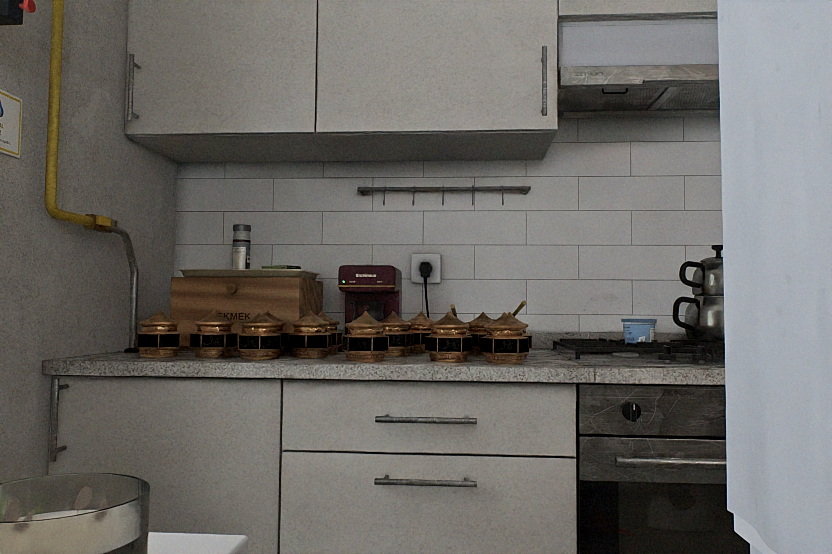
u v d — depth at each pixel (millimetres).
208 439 1383
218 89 1697
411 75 1664
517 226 1946
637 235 1920
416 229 1966
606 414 1324
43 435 1395
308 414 1372
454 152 1871
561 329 1920
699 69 1613
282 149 1852
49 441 1406
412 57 1666
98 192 1599
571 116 1937
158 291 1912
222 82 1697
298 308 1687
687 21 1654
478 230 1953
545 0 1651
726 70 626
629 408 1310
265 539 1363
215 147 1835
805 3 483
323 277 1977
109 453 1396
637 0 1635
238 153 1904
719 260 1736
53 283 1427
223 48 1702
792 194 501
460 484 1299
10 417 1294
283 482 1367
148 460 1389
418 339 1696
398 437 1356
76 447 1402
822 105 458
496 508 1334
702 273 1743
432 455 1350
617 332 1905
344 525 1353
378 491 1352
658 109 1899
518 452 1338
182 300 1709
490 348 1398
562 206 1940
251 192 2007
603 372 1306
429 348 1441
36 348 1372
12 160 1297
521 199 1950
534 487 1331
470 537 1334
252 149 1855
